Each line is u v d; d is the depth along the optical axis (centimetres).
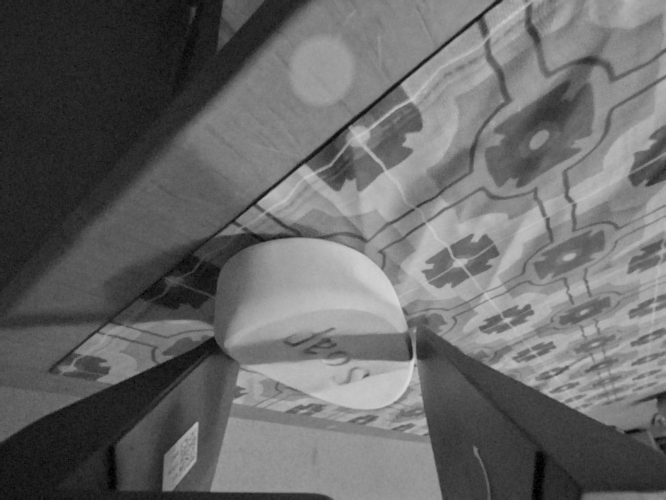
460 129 8.9
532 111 8.8
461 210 11.2
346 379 13.1
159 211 9.2
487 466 7.4
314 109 7.9
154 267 10.8
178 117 8.1
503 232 12.6
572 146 10.0
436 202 10.7
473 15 7.0
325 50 7.0
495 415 7.1
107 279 10.8
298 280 8.5
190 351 9.6
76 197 23.9
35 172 22.5
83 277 10.6
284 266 8.7
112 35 37.7
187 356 9.2
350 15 6.6
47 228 21.2
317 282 8.7
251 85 7.2
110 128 30.1
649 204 12.8
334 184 9.5
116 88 33.6
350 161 9.0
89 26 35.2
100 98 31.0
